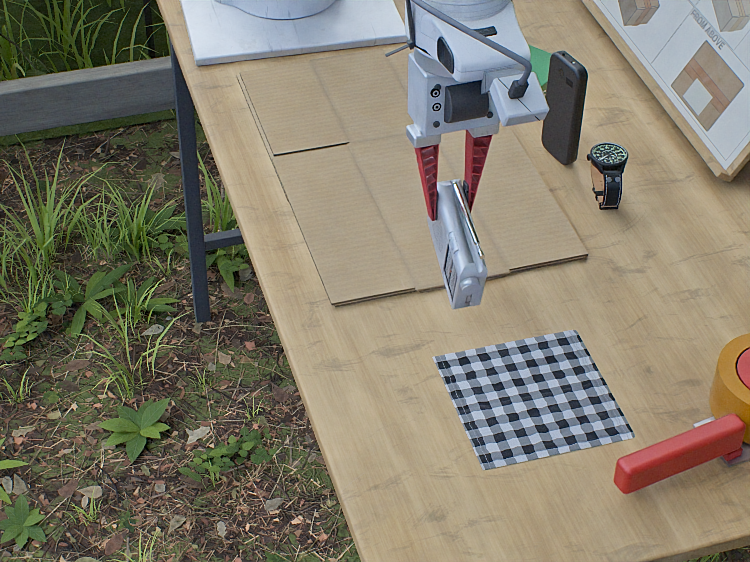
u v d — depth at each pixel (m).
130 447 2.365
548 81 1.663
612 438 1.386
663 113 1.779
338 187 1.651
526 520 1.313
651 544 1.295
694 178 1.685
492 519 1.313
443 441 1.381
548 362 1.459
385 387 1.432
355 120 1.746
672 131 1.751
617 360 1.464
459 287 1.326
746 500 1.334
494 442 1.380
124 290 2.634
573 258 1.571
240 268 2.660
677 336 1.491
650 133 1.748
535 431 1.391
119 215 2.709
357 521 1.309
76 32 3.145
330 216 1.613
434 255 1.567
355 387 1.431
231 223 2.748
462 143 1.715
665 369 1.456
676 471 1.331
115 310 2.585
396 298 1.527
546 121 1.694
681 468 1.331
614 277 1.556
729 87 1.690
